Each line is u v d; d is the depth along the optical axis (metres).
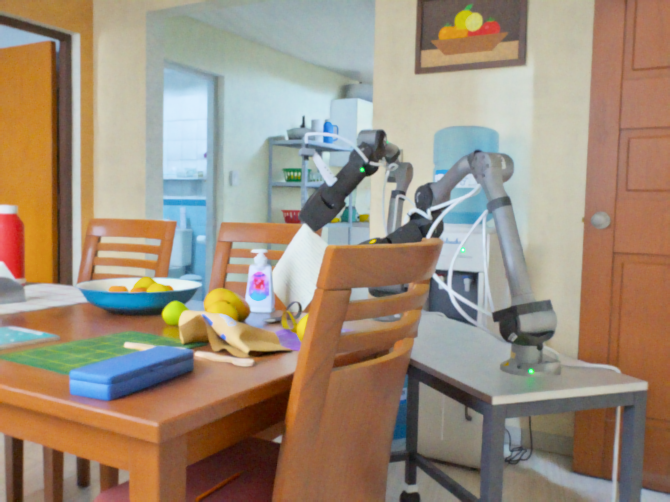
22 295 1.787
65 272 4.103
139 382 0.967
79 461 2.373
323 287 0.955
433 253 1.104
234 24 5.010
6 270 1.750
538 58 2.777
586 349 2.538
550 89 2.760
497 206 1.428
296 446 1.002
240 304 1.534
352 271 0.968
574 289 2.751
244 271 2.154
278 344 1.285
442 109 2.997
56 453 1.810
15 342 1.243
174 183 6.941
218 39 5.124
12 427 1.070
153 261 2.225
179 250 6.699
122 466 0.947
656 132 2.389
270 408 1.143
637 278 2.436
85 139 4.089
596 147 2.486
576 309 2.750
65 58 4.011
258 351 1.230
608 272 2.484
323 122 6.561
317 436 1.021
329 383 1.007
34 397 0.945
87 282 1.723
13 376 1.032
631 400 1.308
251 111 5.534
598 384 1.290
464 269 2.573
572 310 2.758
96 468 2.547
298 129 5.710
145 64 3.893
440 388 1.367
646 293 2.423
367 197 7.473
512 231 1.411
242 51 5.389
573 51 2.708
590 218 2.509
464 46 2.918
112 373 0.928
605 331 2.499
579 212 2.725
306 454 1.017
